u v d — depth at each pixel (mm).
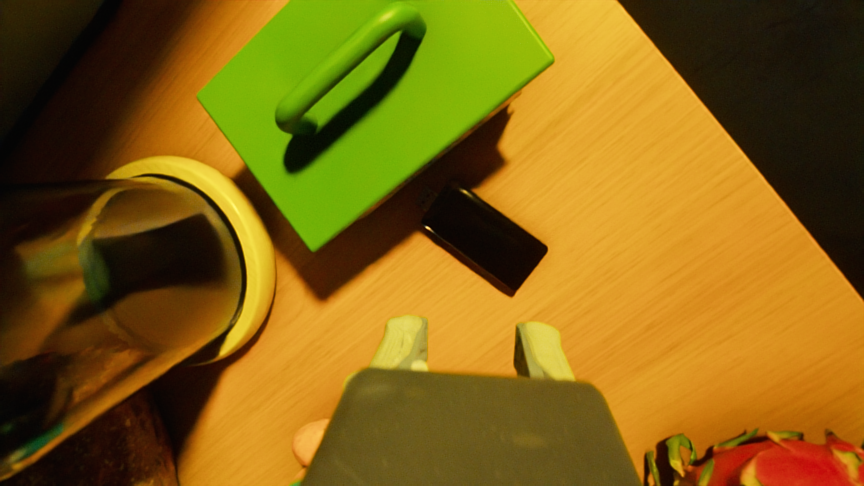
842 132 1009
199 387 342
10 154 337
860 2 959
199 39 293
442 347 299
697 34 1030
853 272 1054
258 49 219
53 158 330
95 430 299
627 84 251
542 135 265
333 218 227
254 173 230
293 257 308
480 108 204
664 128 252
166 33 297
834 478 216
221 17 288
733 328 263
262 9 282
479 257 273
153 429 330
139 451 317
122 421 310
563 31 253
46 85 330
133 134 315
